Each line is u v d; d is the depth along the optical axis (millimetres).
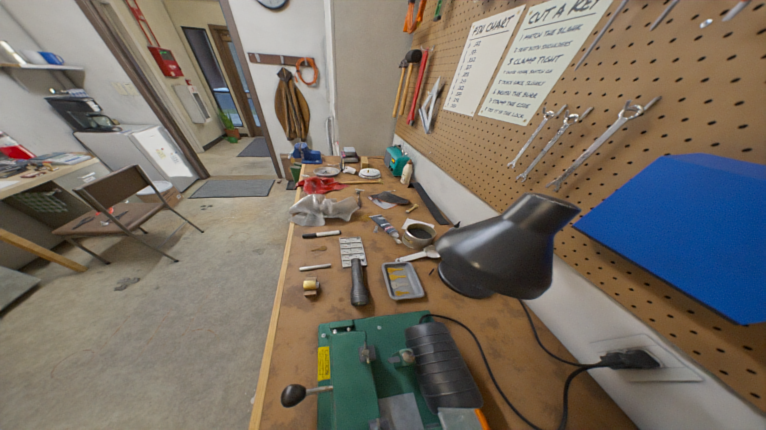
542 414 353
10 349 1022
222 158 3399
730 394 262
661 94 282
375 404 302
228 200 2311
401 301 520
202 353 1054
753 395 236
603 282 360
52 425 818
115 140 1819
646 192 263
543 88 430
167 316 1200
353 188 1042
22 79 1490
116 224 1183
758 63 218
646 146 299
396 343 412
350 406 299
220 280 1426
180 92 3047
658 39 280
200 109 3287
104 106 1953
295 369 387
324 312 484
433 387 301
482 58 583
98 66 1732
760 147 221
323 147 2609
